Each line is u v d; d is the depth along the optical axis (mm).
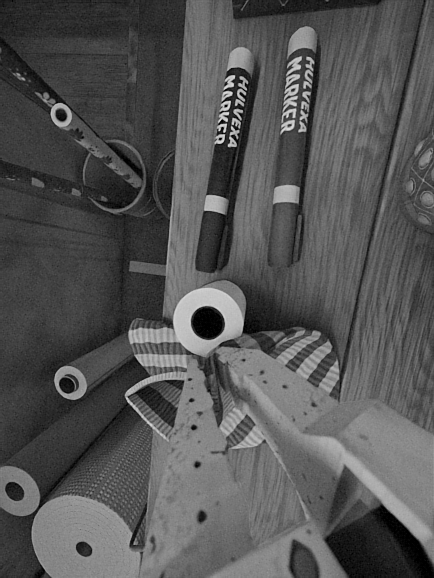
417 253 155
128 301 1062
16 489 535
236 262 173
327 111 151
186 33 157
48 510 642
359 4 139
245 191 165
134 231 1011
